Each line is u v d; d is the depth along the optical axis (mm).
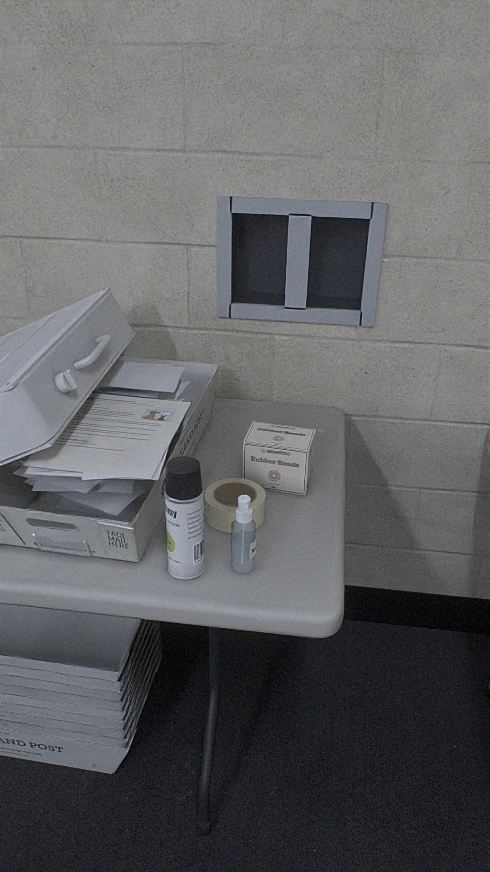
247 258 1709
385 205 1507
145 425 1261
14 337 1475
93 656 1631
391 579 2007
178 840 1505
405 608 2044
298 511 1343
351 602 2060
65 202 1604
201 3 1377
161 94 1467
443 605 2020
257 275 1726
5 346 1425
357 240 1653
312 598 1132
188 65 1434
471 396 1702
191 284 1659
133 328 1734
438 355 1663
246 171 1519
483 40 1345
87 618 1739
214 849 1489
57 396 1149
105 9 1405
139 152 1529
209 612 1113
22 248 1672
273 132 1474
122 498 1258
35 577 1165
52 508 1331
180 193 1560
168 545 1148
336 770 1657
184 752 1692
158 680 1883
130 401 1344
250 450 1370
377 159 1472
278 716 1788
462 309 1602
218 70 1431
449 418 1738
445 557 1944
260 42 1396
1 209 1632
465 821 1553
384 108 1424
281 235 1671
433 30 1348
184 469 1077
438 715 1799
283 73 1418
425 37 1355
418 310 1617
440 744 1724
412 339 1652
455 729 1763
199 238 1603
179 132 1498
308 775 1644
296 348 1702
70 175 1573
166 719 1774
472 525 1882
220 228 1578
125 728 1540
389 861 1473
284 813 1562
